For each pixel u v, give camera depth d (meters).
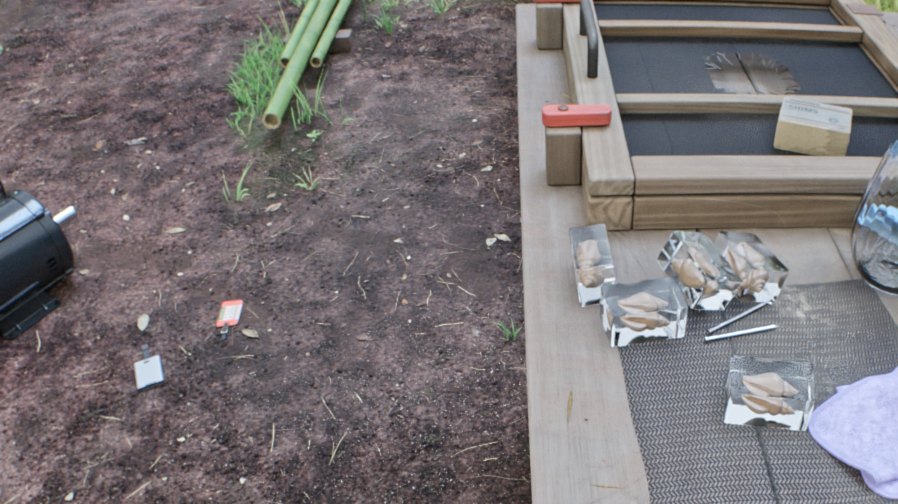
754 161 0.706
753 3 1.045
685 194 0.702
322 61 2.637
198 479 1.508
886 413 0.567
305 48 2.622
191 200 2.164
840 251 0.716
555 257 0.690
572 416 0.567
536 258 0.688
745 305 0.656
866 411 0.571
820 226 0.734
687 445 0.552
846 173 0.700
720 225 0.723
